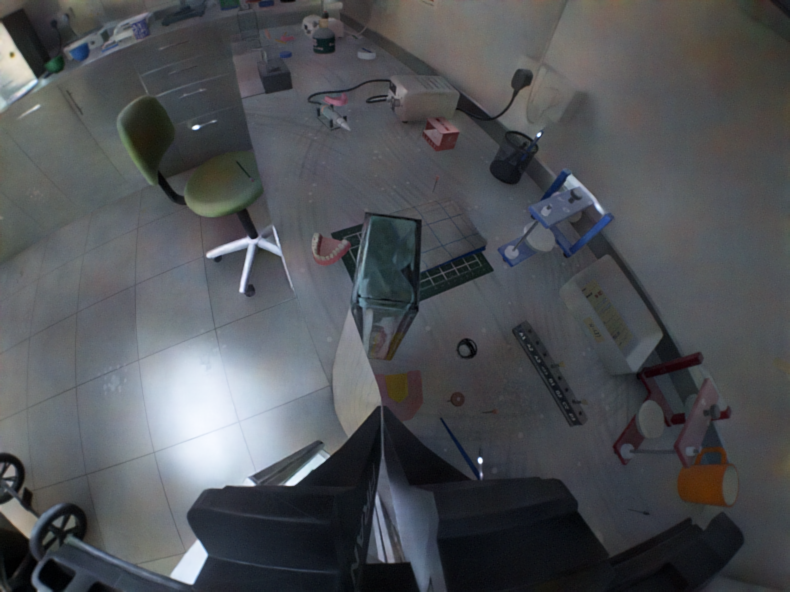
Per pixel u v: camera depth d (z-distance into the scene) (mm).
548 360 377
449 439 337
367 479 71
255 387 1049
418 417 346
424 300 422
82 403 856
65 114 755
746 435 271
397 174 541
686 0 164
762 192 199
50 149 817
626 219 436
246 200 843
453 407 357
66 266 1122
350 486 59
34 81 581
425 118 633
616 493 314
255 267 1286
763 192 198
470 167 585
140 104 561
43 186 920
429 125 595
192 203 800
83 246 1197
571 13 328
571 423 357
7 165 680
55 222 1126
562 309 448
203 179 846
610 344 380
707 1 141
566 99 409
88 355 955
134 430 872
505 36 477
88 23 698
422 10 644
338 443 1001
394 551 389
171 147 1298
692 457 223
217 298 1191
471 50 584
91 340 988
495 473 322
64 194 1053
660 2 197
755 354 255
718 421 328
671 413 361
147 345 1040
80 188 1102
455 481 60
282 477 412
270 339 1146
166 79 968
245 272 1164
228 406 997
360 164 542
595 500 309
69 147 889
